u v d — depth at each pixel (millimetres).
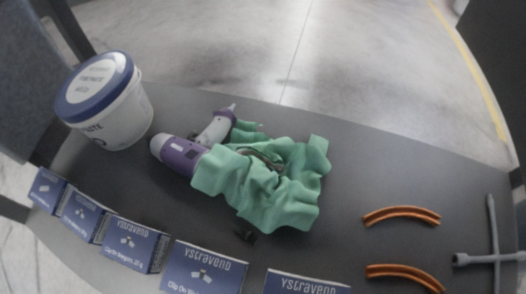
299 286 286
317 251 375
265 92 798
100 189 434
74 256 352
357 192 430
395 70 884
